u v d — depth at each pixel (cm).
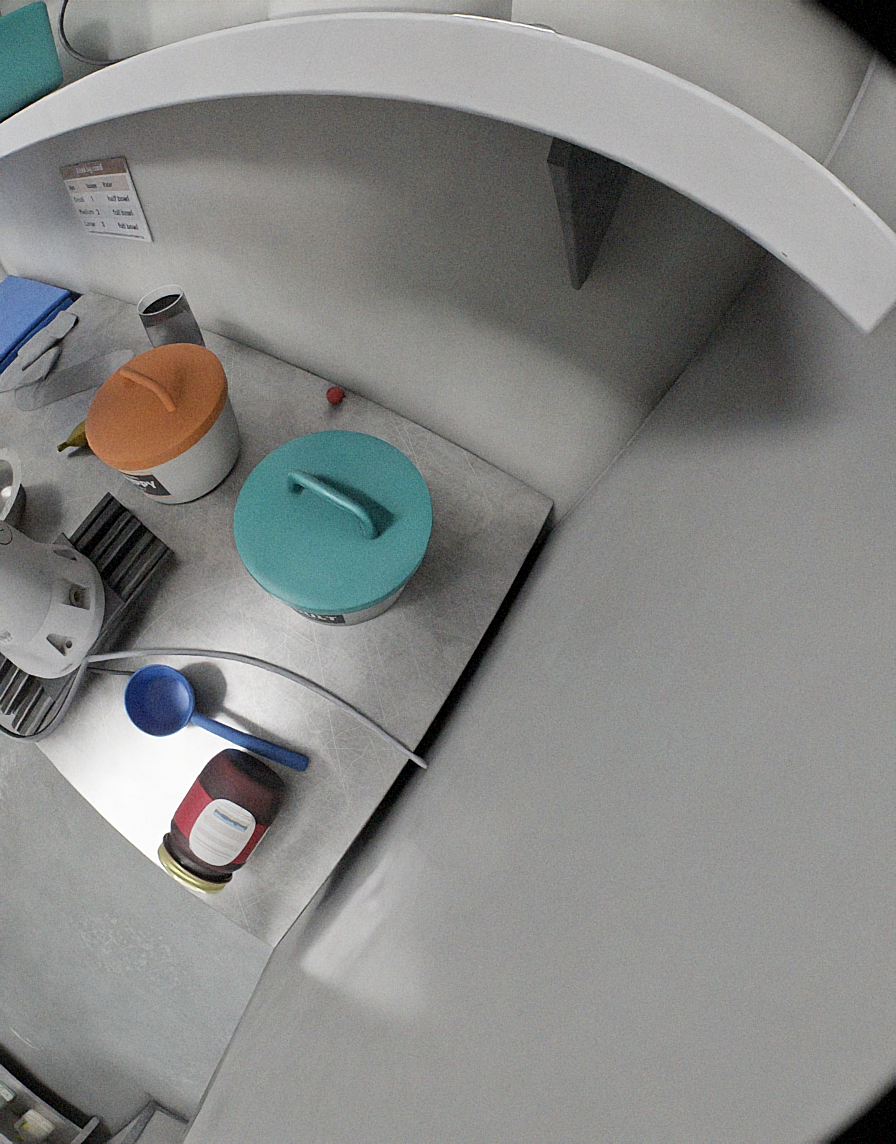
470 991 8.9
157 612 44.0
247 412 52.6
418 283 34.0
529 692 24.8
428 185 24.4
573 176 8.1
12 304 62.9
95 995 84.6
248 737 38.1
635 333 26.6
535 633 32.3
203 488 47.2
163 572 45.4
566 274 25.8
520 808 15.7
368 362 47.7
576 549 34.5
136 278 53.6
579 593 26.6
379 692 42.5
